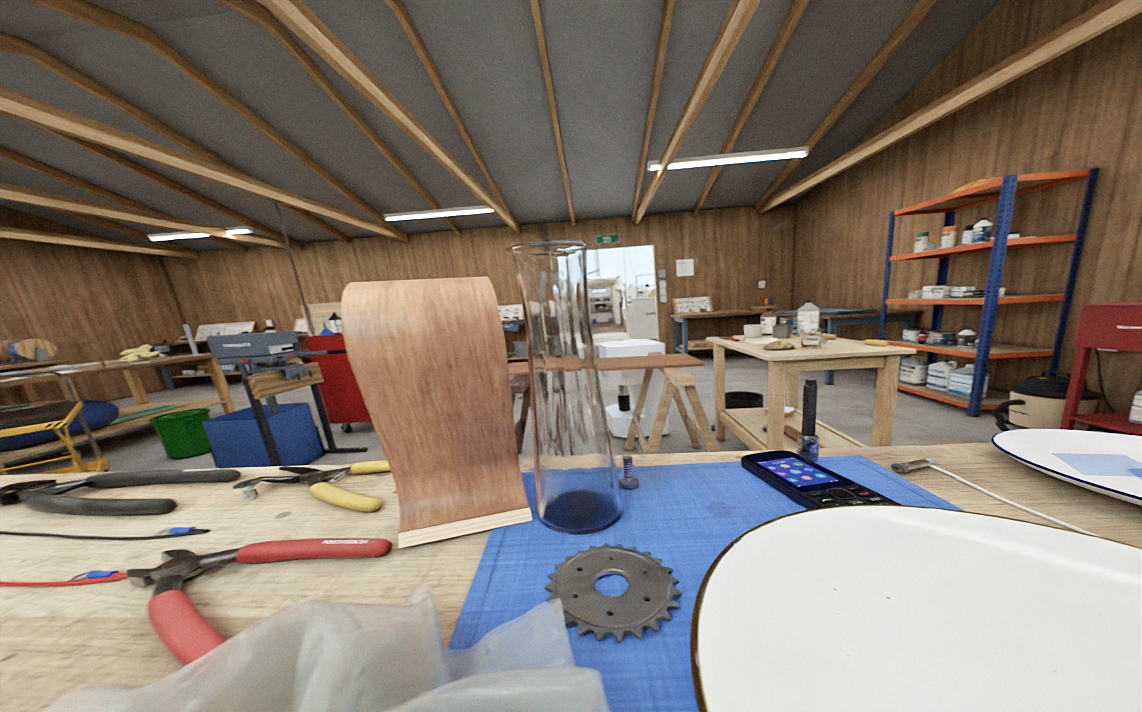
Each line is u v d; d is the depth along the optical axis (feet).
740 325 17.570
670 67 9.181
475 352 0.797
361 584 0.755
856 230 12.667
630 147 12.119
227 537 0.954
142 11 7.166
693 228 16.653
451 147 11.725
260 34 7.910
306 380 7.337
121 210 11.145
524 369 5.786
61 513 1.119
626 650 0.565
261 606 0.713
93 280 15.893
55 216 14.680
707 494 0.994
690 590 0.673
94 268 15.961
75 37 7.796
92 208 10.494
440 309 0.781
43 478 1.436
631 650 0.565
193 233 14.370
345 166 12.420
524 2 7.511
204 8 7.239
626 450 7.213
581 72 9.207
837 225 13.605
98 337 15.879
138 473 1.302
